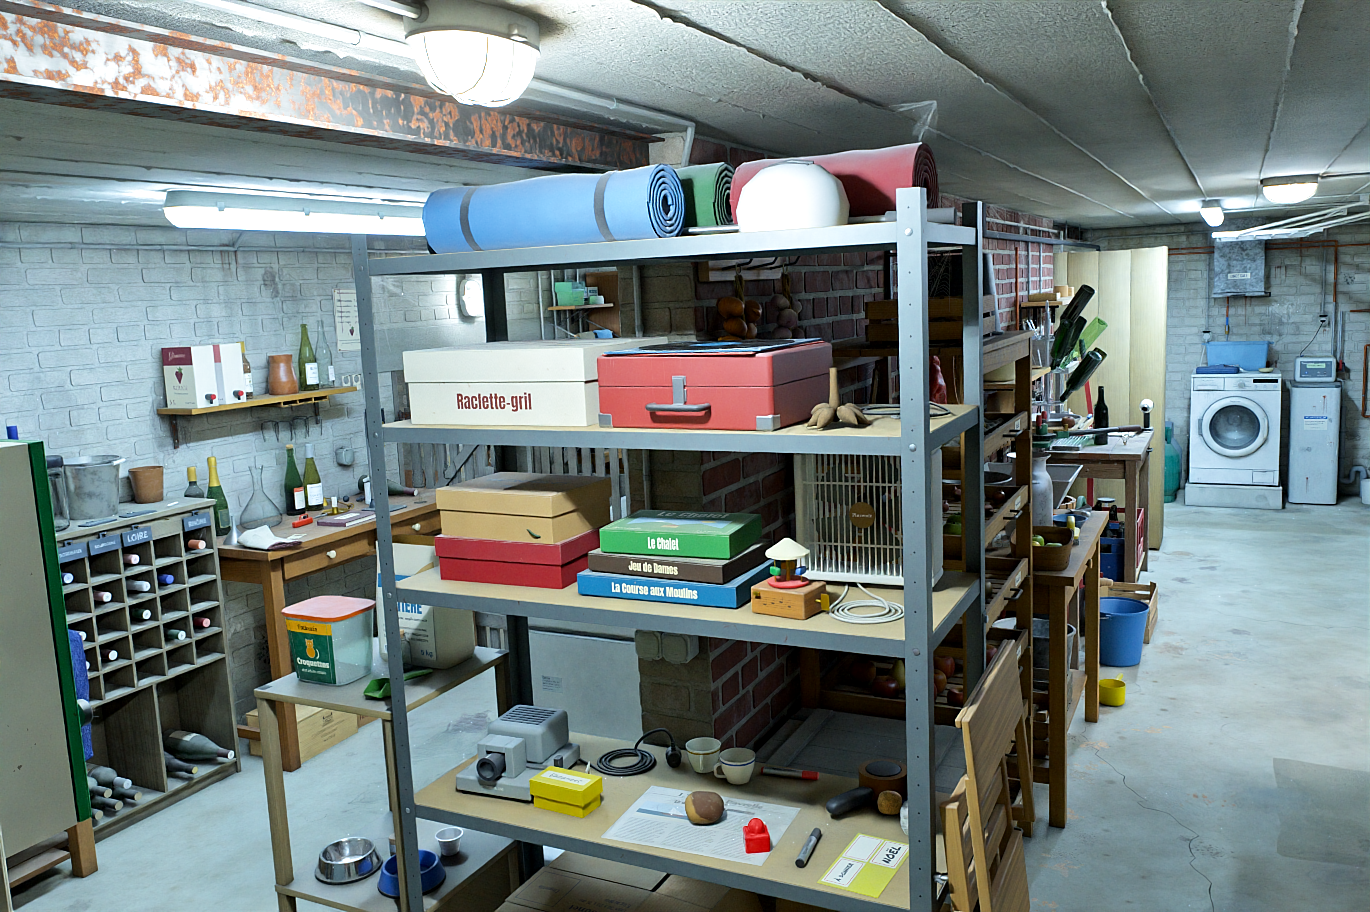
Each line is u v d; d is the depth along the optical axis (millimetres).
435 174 2969
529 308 6623
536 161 1992
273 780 2593
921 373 1736
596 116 2143
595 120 2190
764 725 2844
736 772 2367
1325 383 8169
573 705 3376
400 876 2451
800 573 1973
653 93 1903
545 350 2108
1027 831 3561
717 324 2535
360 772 4295
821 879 1989
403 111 1709
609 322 7133
